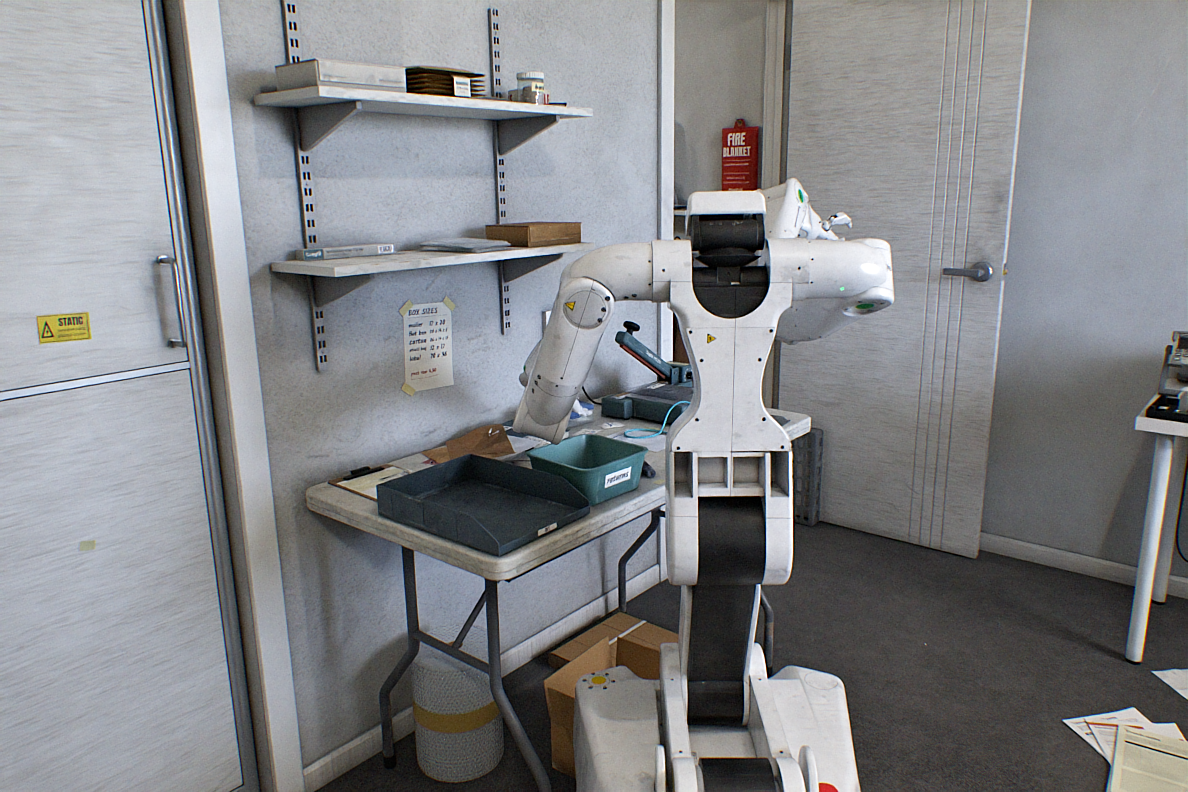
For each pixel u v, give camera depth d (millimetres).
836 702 1678
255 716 1927
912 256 3101
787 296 1374
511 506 1705
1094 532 3010
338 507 1762
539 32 2246
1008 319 3055
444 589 2263
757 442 1401
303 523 1905
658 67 2643
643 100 2616
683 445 1405
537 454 1814
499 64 2141
